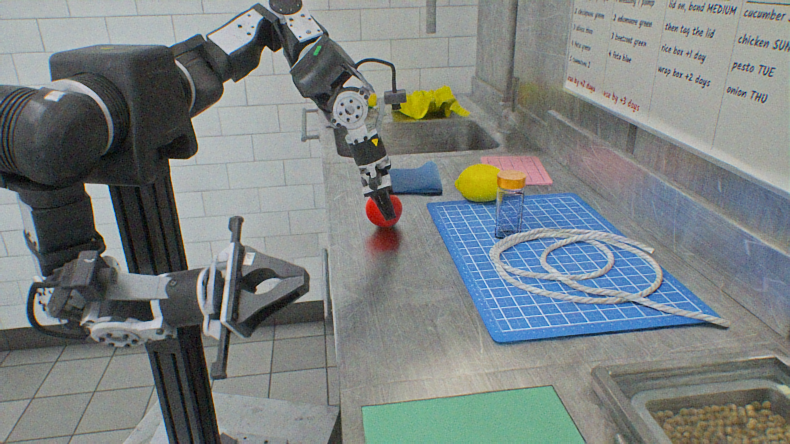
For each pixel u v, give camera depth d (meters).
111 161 0.729
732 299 0.776
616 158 1.054
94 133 0.647
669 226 0.907
